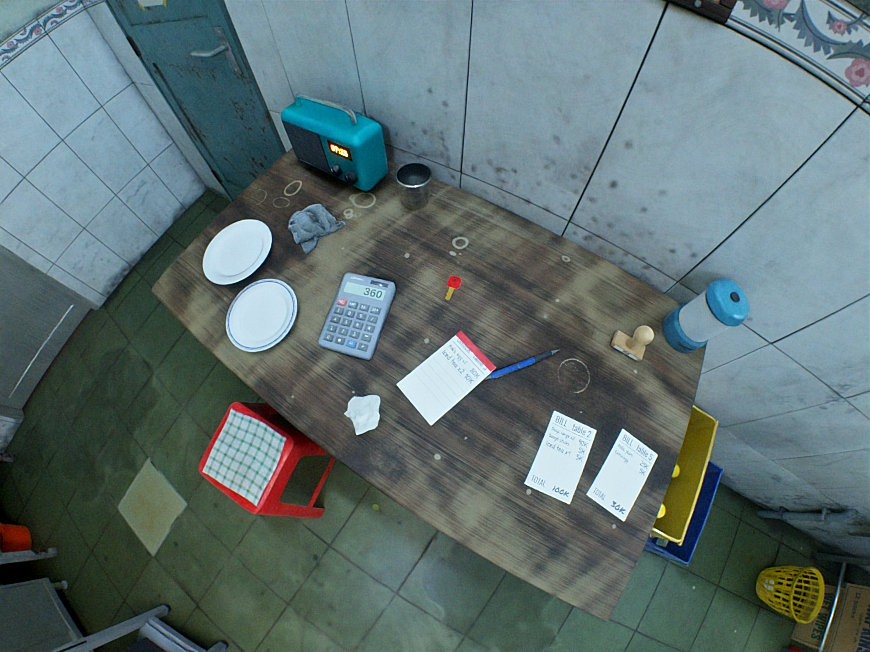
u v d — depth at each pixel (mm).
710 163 341
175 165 1563
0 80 624
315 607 953
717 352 588
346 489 1134
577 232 603
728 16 194
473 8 357
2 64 599
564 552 405
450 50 432
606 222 540
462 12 369
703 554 933
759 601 807
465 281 593
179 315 592
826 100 190
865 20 112
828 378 414
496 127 515
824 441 515
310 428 497
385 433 491
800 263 337
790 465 667
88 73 914
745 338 509
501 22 356
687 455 763
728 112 278
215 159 1392
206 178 1676
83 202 1194
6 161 792
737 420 701
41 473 1121
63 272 1241
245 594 965
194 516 1083
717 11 197
